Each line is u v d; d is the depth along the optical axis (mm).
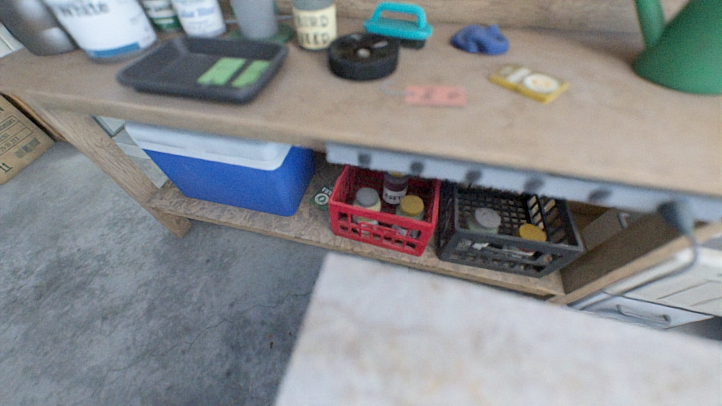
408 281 414
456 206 787
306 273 1196
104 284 1196
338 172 1164
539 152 405
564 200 787
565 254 713
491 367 341
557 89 488
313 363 350
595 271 720
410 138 435
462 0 679
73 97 555
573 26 664
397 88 531
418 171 517
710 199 415
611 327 365
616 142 413
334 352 357
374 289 408
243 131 600
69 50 690
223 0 824
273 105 508
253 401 917
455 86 528
